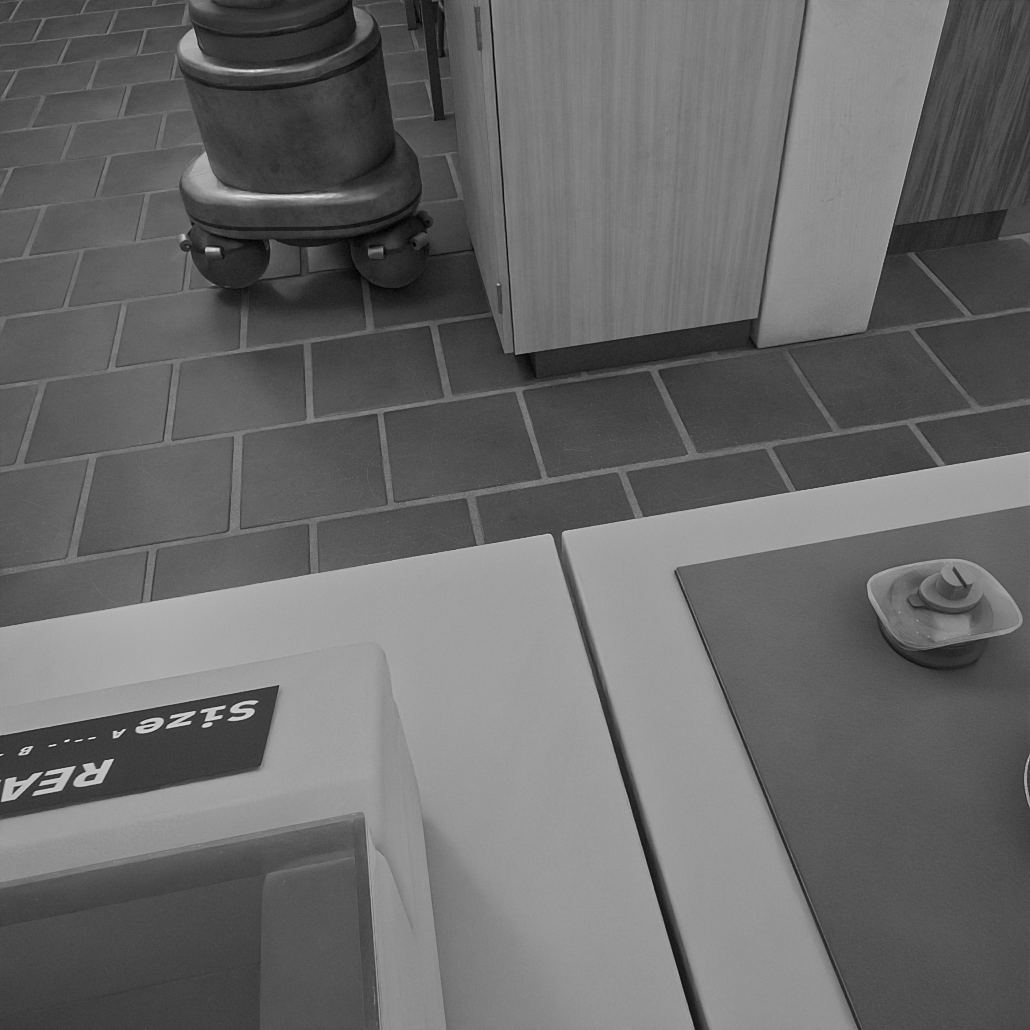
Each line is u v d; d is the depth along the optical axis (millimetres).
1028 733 342
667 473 1615
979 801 325
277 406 1802
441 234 2237
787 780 334
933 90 1804
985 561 400
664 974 294
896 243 2050
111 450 1737
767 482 1587
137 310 2068
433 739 357
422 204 2352
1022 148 1929
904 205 1972
